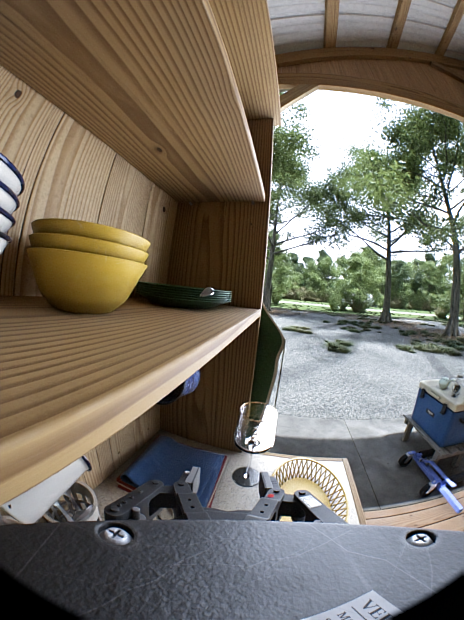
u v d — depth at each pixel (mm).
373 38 769
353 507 261
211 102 222
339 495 309
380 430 1583
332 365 3902
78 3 55
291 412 2146
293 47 950
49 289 155
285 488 354
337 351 4913
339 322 11428
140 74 167
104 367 82
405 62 788
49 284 153
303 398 2497
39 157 192
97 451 303
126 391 69
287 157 8517
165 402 283
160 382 93
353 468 1128
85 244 156
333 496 309
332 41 844
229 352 535
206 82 187
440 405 1014
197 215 589
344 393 2595
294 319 11767
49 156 208
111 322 173
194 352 134
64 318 149
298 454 1396
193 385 333
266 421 374
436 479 632
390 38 703
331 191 12638
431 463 791
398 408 1960
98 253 167
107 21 87
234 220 561
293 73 945
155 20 99
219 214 573
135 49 130
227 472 414
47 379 56
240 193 507
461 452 715
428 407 1152
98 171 308
